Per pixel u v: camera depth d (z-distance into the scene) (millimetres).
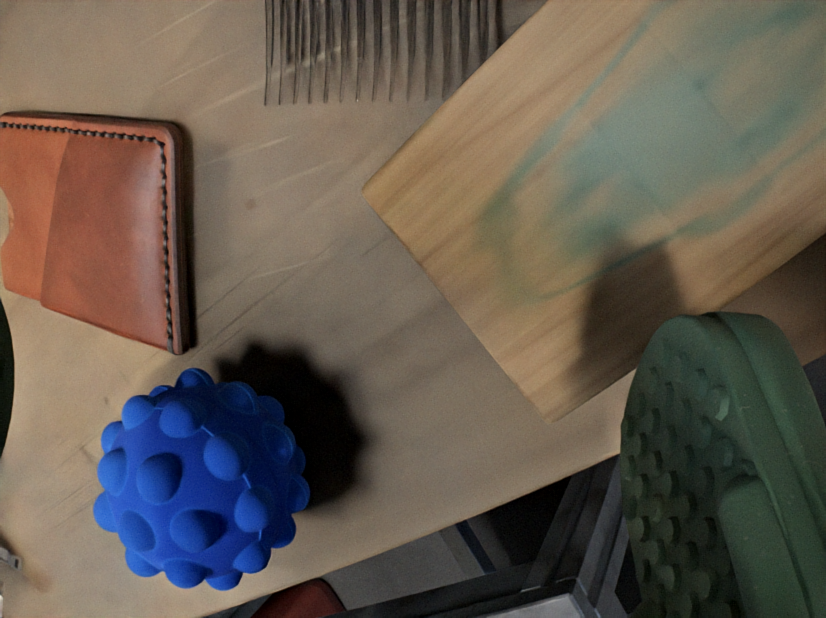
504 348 128
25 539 364
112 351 279
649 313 115
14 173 260
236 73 216
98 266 251
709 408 63
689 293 111
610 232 113
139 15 225
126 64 233
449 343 215
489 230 121
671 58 101
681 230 108
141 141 230
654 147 106
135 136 229
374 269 217
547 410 128
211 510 195
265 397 234
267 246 231
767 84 96
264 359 246
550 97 111
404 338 221
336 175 213
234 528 199
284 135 216
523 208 118
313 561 268
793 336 172
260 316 241
